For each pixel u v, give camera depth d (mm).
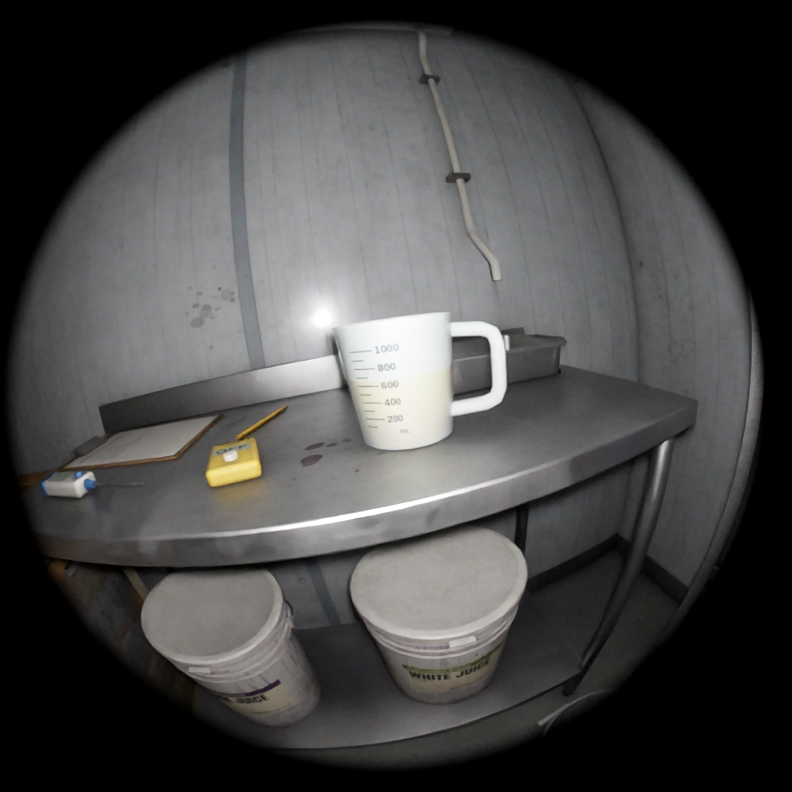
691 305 625
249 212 637
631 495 993
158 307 639
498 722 524
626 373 901
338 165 646
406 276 729
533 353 536
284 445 422
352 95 600
